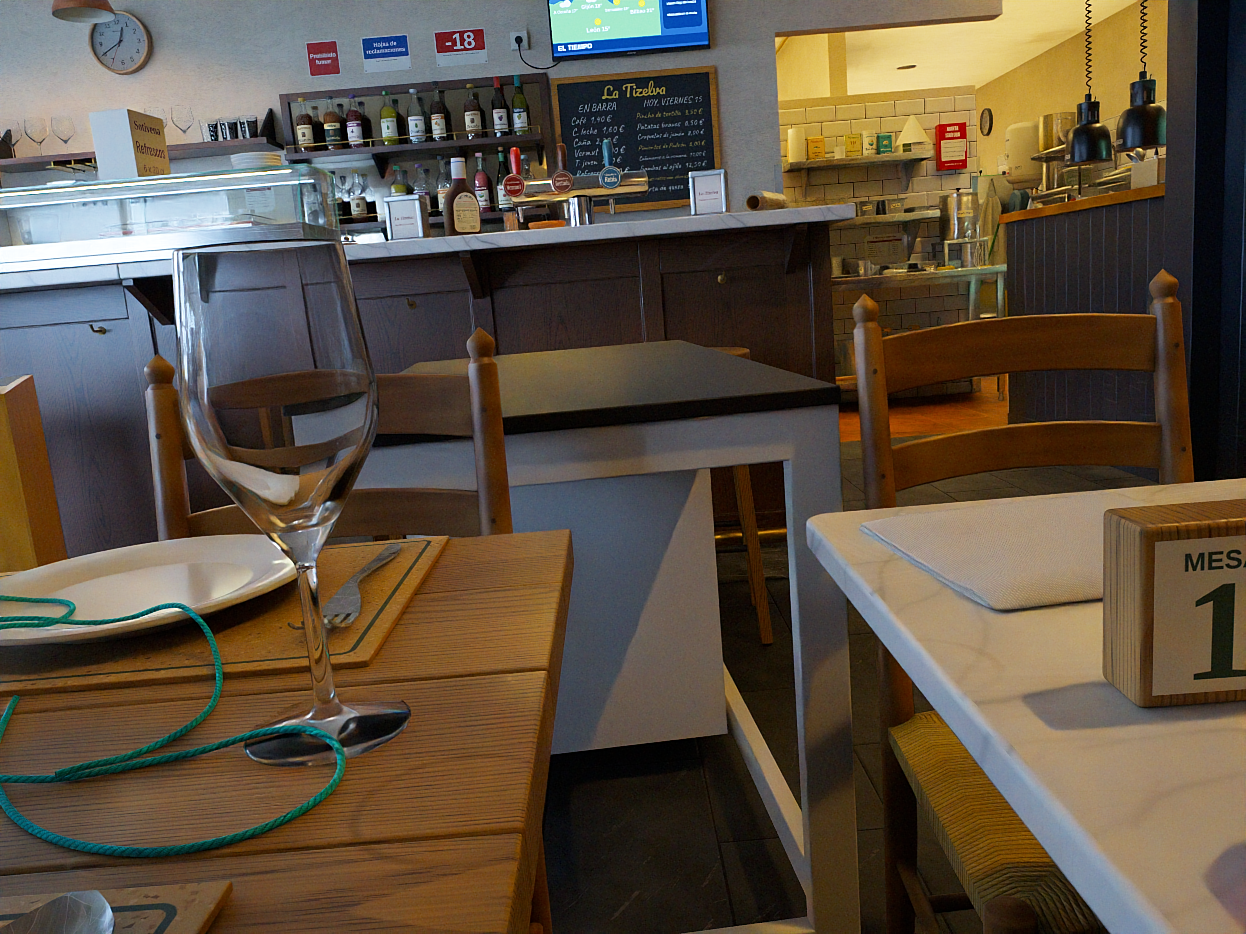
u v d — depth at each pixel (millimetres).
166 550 681
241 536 691
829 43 6666
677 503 1765
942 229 6616
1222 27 3220
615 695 1818
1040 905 732
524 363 1868
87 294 2838
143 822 348
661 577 1787
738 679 2304
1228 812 299
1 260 2621
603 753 1991
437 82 4883
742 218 2599
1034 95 9853
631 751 1990
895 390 1060
